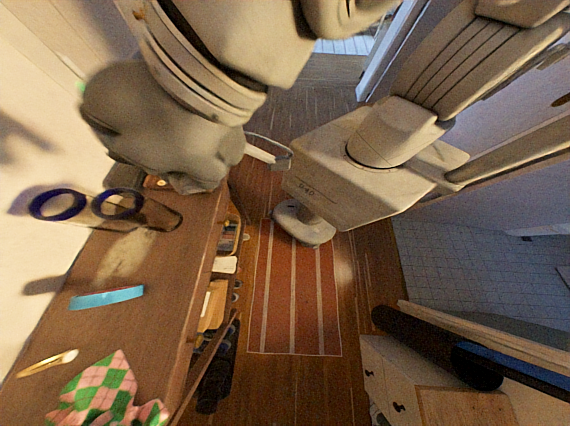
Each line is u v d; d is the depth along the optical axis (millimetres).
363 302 1076
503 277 1166
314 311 1044
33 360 288
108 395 271
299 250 1206
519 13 150
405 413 631
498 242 1276
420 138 266
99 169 396
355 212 427
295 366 931
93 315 318
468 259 1215
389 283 1130
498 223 1169
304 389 891
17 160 270
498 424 544
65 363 287
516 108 640
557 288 1144
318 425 835
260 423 833
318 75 2219
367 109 451
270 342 971
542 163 609
